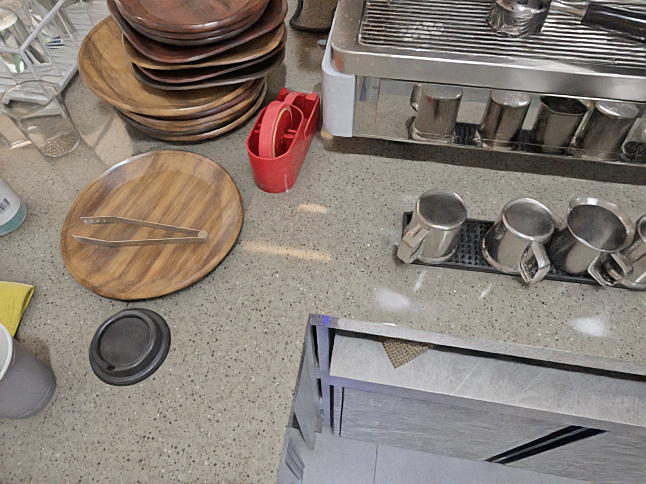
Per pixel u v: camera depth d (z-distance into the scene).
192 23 0.588
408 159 0.685
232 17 0.572
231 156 0.696
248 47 0.637
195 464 0.467
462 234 0.601
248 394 0.504
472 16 0.603
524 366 0.613
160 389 0.509
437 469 1.261
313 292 0.569
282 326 0.546
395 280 0.576
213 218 0.623
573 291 0.562
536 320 0.543
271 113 0.588
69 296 0.574
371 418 0.953
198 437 0.481
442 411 0.799
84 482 0.461
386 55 0.516
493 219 0.623
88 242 0.597
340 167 0.679
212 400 0.501
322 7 0.905
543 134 0.576
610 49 0.522
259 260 0.596
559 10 0.512
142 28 0.581
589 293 0.560
